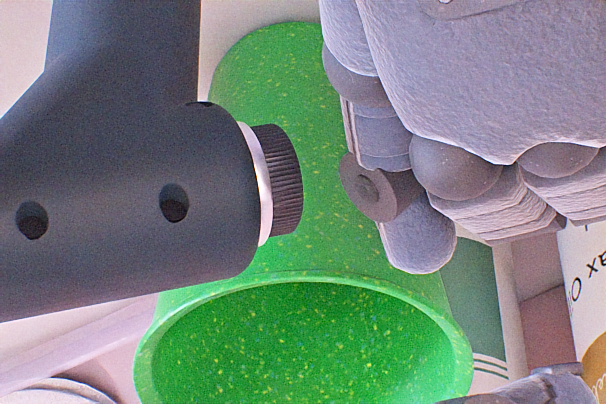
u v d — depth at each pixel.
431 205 0.294
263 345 0.415
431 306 0.348
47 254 0.283
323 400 0.407
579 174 0.281
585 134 0.267
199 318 0.404
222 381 0.403
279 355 0.414
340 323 0.418
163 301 0.363
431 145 0.279
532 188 0.287
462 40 0.259
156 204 0.290
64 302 0.293
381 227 0.322
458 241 0.470
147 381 0.371
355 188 0.319
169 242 0.293
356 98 0.298
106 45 0.312
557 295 0.516
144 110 0.300
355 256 0.349
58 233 0.283
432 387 0.387
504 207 0.293
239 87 0.403
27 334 0.534
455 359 0.369
